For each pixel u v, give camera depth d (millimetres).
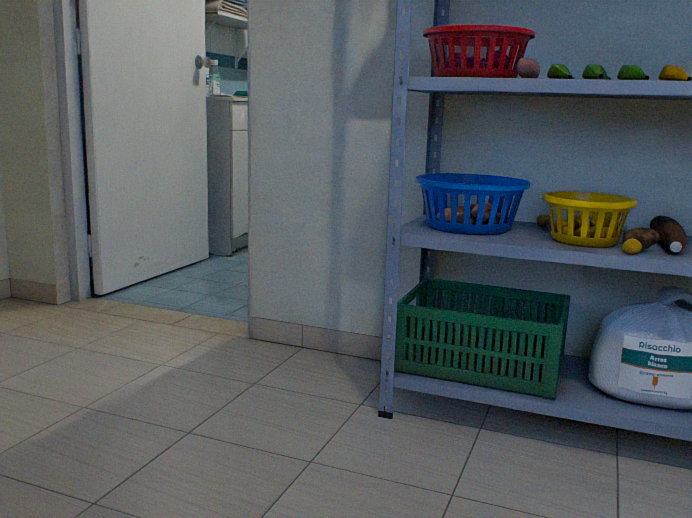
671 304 1631
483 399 1651
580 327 1906
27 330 2333
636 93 1392
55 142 2534
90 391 1860
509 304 1913
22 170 2572
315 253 2174
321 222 2143
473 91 1675
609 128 1775
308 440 1626
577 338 1915
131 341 2260
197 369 2039
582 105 1789
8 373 1963
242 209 3585
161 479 1437
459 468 1519
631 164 1773
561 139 1826
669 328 1561
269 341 2302
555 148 1836
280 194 2178
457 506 1371
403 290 2085
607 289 1858
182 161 3170
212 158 3478
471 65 1592
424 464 1532
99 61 2589
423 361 1720
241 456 1542
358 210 2087
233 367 2064
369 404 1835
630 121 1753
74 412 1735
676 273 1431
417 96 1948
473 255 1980
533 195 1883
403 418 1758
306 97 2079
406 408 1817
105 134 2665
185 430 1656
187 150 3198
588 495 1424
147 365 2058
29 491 1374
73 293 2685
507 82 1483
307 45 2044
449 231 1678
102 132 2647
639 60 1717
